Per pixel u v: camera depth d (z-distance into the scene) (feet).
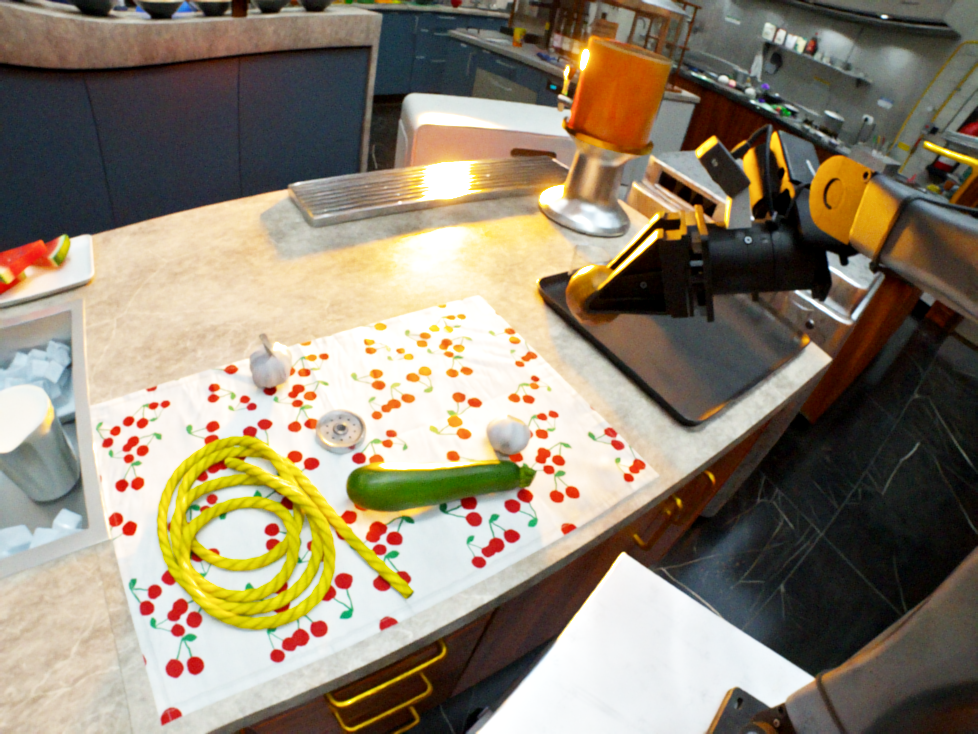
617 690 1.360
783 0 15.943
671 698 1.347
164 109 5.954
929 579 5.230
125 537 1.437
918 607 0.709
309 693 1.280
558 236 3.462
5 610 1.177
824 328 3.761
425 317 2.572
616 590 1.625
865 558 5.381
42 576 1.261
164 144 6.282
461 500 1.844
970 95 12.863
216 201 7.411
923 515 6.069
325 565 1.523
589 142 3.175
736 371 2.696
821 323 3.762
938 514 6.127
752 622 4.637
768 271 1.254
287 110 7.155
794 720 0.874
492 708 3.167
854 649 4.429
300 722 1.856
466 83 10.953
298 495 1.613
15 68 4.723
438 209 3.458
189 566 1.378
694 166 4.677
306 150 7.809
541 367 2.448
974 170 4.164
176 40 5.382
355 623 1.440
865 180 0.902
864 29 14.355
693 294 1.390
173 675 1.169
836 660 4.322
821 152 10.895
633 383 2.483
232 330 2.271
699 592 4.870
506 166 4.084
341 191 3.316
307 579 1.479
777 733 0.896
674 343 2.775
